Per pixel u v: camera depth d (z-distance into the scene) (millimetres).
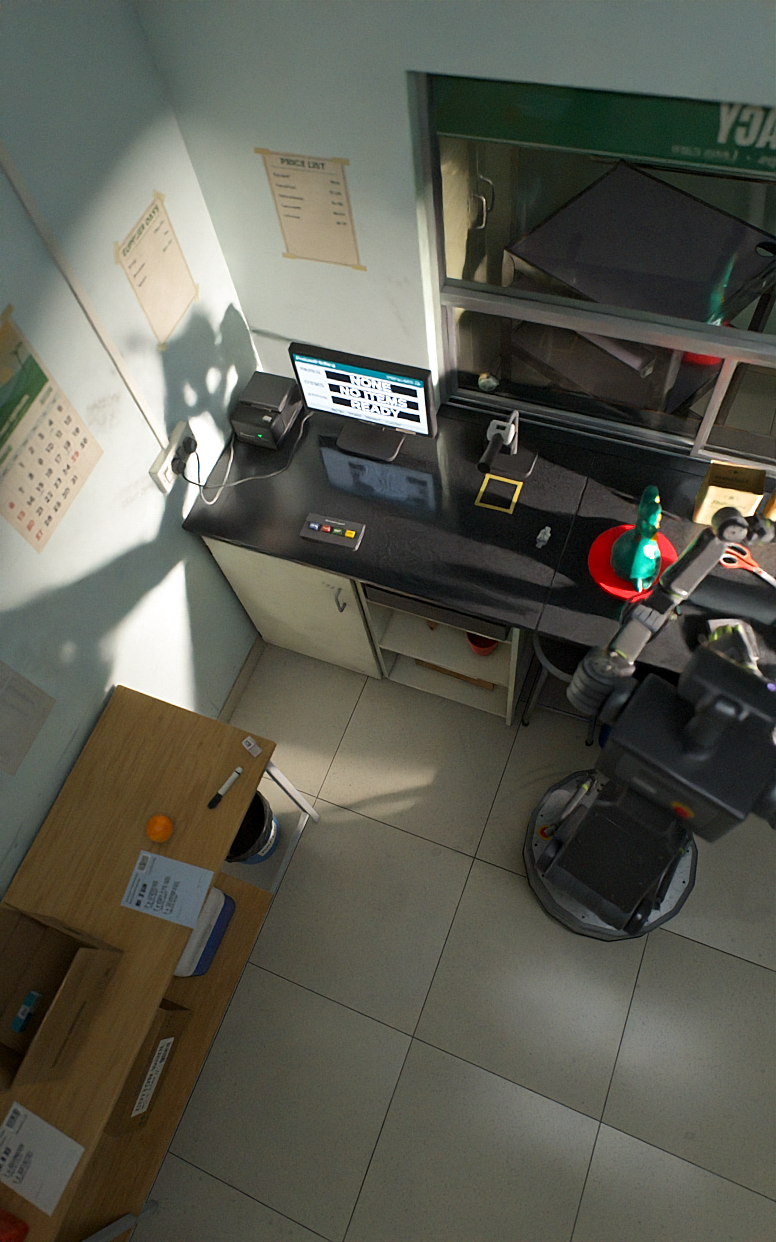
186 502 2333
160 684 2504
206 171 1894
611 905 1925
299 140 1720
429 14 1388
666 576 1812
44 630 1899
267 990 2632
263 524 2300
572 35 1331
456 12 1369
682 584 1798
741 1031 2398
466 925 2638
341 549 2227
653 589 1846
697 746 1439
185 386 2152
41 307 1591
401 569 2173
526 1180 2310
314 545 2245
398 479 2305
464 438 2337
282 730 3026
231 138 1782
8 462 1633
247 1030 2587
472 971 2574
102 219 1675
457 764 2878
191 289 2043
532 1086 2411
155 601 2333
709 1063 2374
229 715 3054
